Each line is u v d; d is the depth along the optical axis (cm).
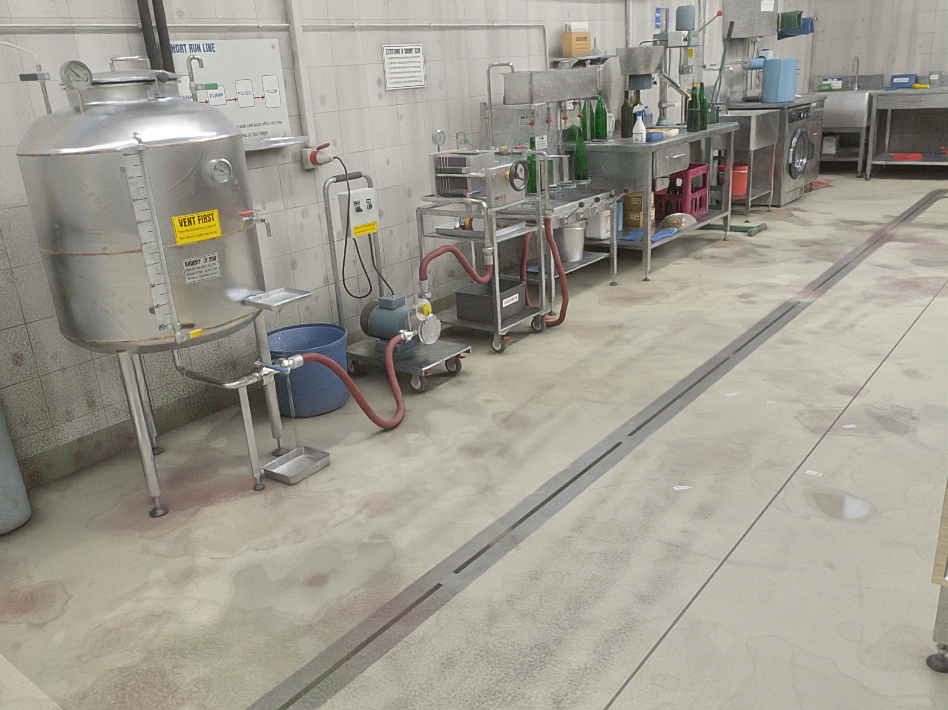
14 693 193.2
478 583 222.7
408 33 406.6
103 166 228.9
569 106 519.3
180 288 245.8
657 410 324.1
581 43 507.3
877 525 236.8
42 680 196.9
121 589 230.9
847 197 747.9
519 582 221.9
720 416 314.9
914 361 355.7
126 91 239.9
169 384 332.1
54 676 198.0
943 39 819.8
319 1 360.3
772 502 252.6
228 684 191.4
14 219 275.0
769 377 349.1
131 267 239.2
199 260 247.2
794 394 330.3
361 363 400.4
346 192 360.5
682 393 340.6
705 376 358.4
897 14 837.8
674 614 204.9
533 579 222.8
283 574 232.8
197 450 316.4
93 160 228.2
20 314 281.5
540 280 419.1
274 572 234.0
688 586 215.4
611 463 284.0
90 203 232.3
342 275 369.6
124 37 294.4
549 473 280.0
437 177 401.2
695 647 193.0
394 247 423.9
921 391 324.9
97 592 230.3
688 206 570.0
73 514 274.3
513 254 510.2
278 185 359.0
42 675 198.6
